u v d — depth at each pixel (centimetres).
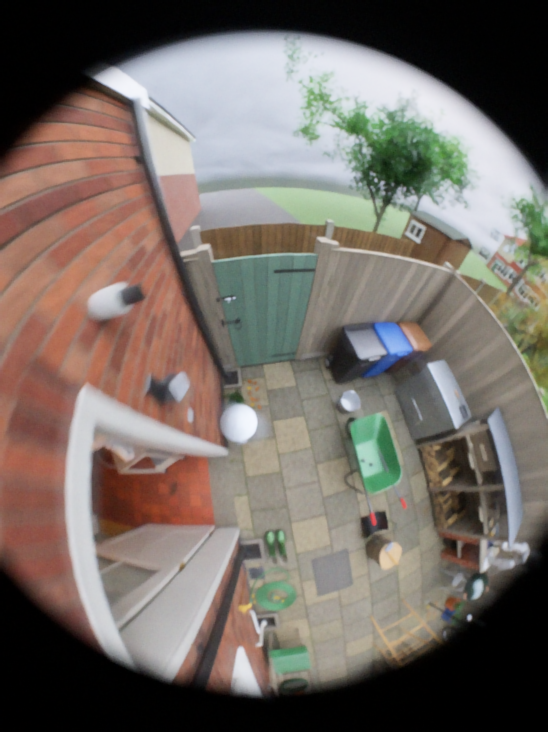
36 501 10.5
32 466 13.0
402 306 198.8
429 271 144.9
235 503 176.4
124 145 28.0
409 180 190.5
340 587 103.8
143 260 68.1
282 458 206.3
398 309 203.8
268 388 257.8
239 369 270.4
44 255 18.0
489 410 111.2
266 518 166.3
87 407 33.0
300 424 229.2
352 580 107.4
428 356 220.3
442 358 191.9
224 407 243.1
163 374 85.7
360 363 195.5
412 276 153.1
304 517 165.2
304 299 175.4
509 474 52.4
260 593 106.7
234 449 212.9
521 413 64.8
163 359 87.2
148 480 184.0
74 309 30.9
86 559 12.9
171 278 104.1
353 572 114.6
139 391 61.5
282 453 210.0
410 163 138.4
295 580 117.5
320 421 230.3
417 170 157.9
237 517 166.8
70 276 27.9
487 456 85.0
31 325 17.8
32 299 17.3
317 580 114.7
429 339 213.8
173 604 32.5
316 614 81.5
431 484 153.3
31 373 17.6
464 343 149.7
